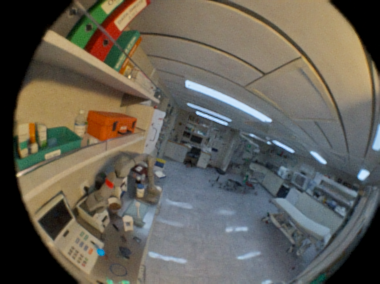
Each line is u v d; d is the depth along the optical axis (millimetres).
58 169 102
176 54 617
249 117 1749
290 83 449
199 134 4663
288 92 545
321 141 880
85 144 287
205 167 4521
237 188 3697
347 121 256
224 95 1184
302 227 957
